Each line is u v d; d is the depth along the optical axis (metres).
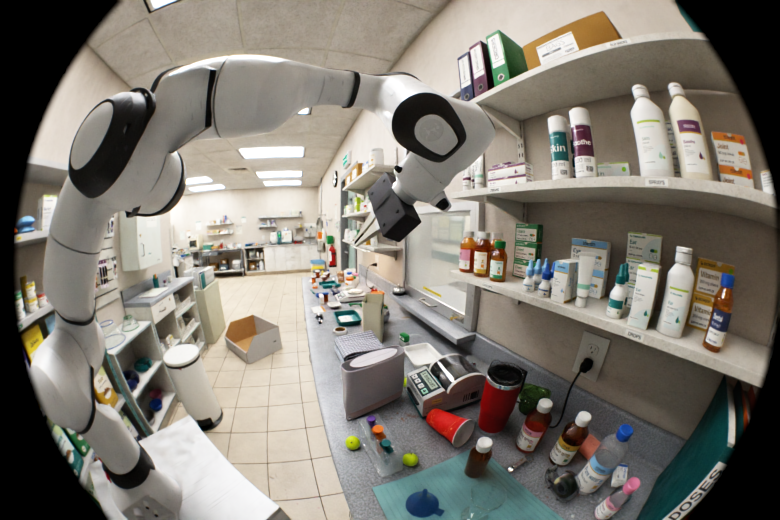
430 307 1.175
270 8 0.616
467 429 0.482
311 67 0.229
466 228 3.176
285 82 0.188
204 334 2.256
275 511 0.228
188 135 0.167
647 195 0.238
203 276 2.280
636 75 0.180
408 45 1.162
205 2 0.335
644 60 0.127
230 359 2.077
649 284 0.221
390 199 0.406
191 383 1.059
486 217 0.815
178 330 1.553
